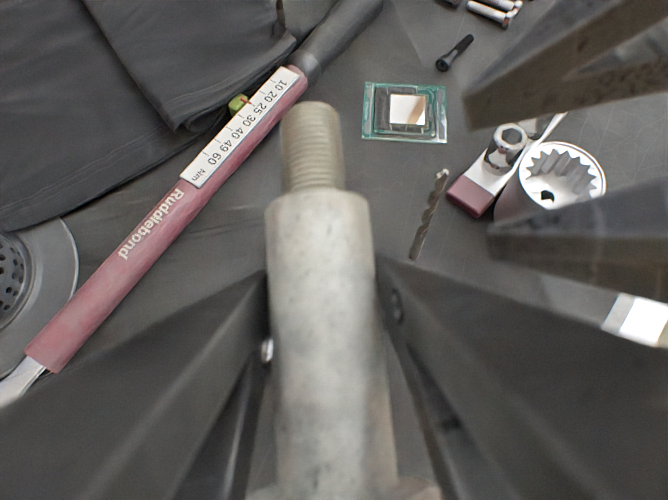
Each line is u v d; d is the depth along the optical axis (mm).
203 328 68
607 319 271
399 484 83
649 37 92
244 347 78
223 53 335
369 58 346
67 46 344
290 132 100
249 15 354
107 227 292
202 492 68
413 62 344
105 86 329
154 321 268
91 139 311
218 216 294
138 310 271
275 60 304
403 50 349
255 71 307
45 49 343
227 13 352
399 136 315
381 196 299
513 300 65
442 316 63
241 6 358
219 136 289
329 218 89
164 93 308
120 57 329
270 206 94
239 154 291
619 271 76
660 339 1270
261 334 90
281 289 88
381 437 81
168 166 309
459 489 65
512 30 356
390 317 92
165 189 302
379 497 75
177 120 294
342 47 331
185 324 70
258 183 304
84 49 343
